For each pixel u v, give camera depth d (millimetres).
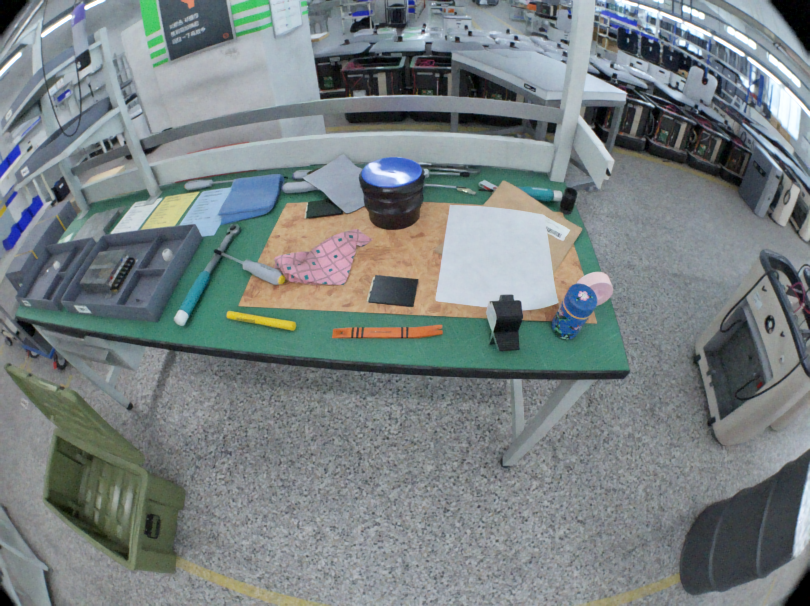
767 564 258
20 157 1162
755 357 971
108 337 624
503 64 1689
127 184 941
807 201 1690
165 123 1600
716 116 2447
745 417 879
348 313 616
